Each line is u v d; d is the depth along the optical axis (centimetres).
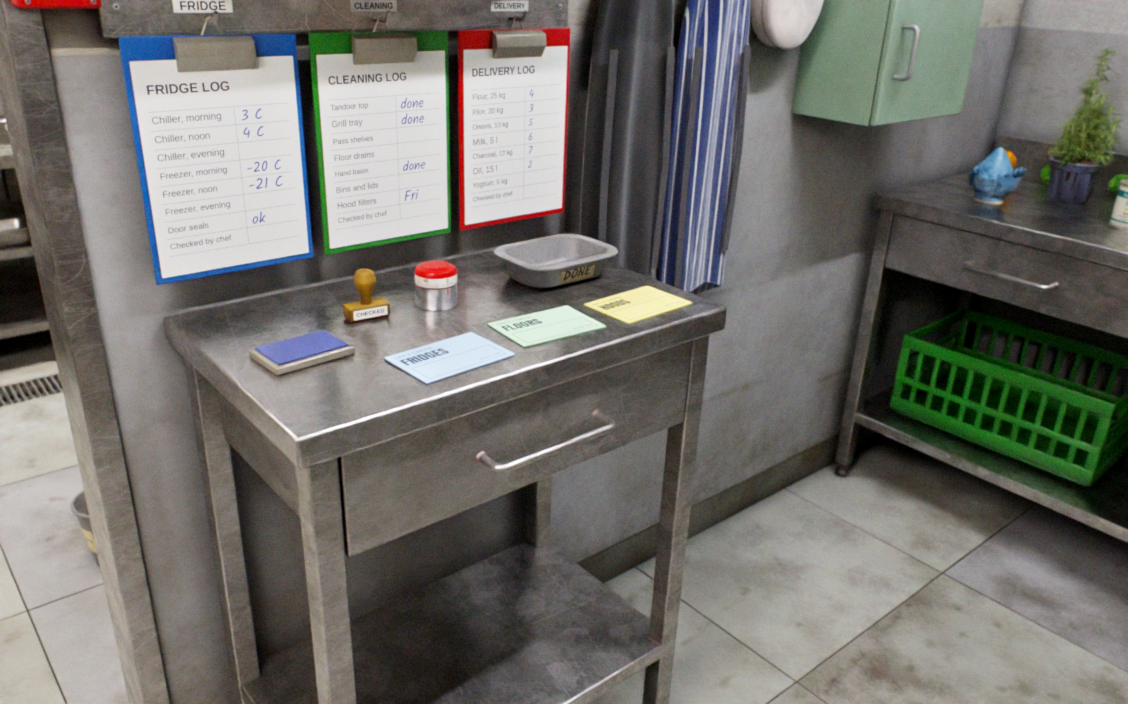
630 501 211.4
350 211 134.8
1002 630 204.9
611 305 134.5
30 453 259.6
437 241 151.2
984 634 203.4
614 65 153.5
